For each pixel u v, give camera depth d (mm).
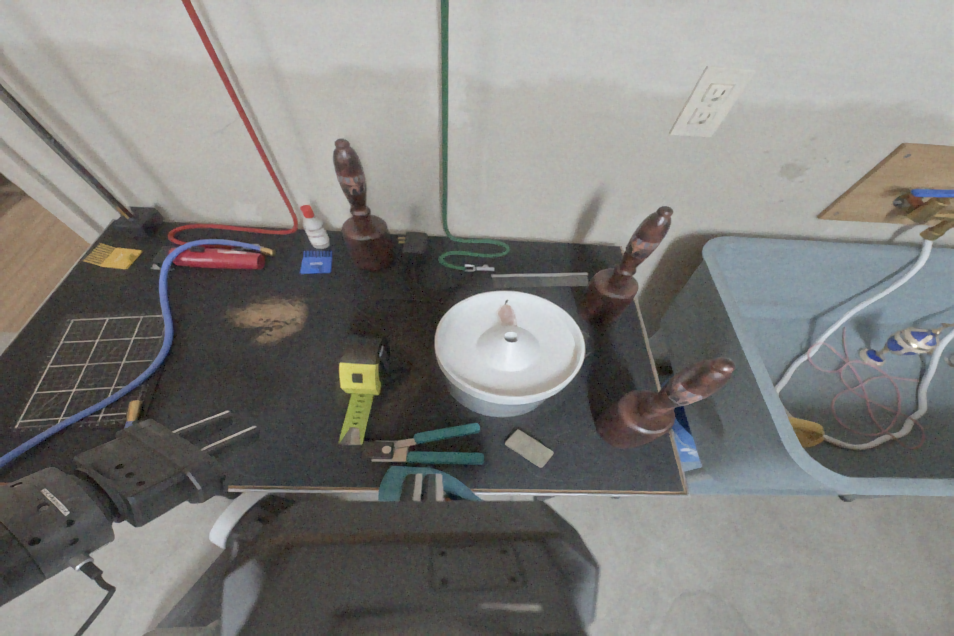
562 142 678
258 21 519
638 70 571
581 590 138
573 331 586
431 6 503
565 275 802
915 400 896
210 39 538
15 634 990
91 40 540
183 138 675
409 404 622
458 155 702
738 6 501
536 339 588
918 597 1182
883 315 1003
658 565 1181
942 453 827
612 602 1119
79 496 302
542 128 654
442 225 864
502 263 811
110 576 1070
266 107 625
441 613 92
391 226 868
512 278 790
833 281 884
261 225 868
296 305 713
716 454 730
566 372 555
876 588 1188
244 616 125
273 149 694
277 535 126
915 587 1197
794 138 668
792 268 845
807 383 901
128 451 359
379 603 102
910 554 1250
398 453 571
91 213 838
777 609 1139
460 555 124
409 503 151
